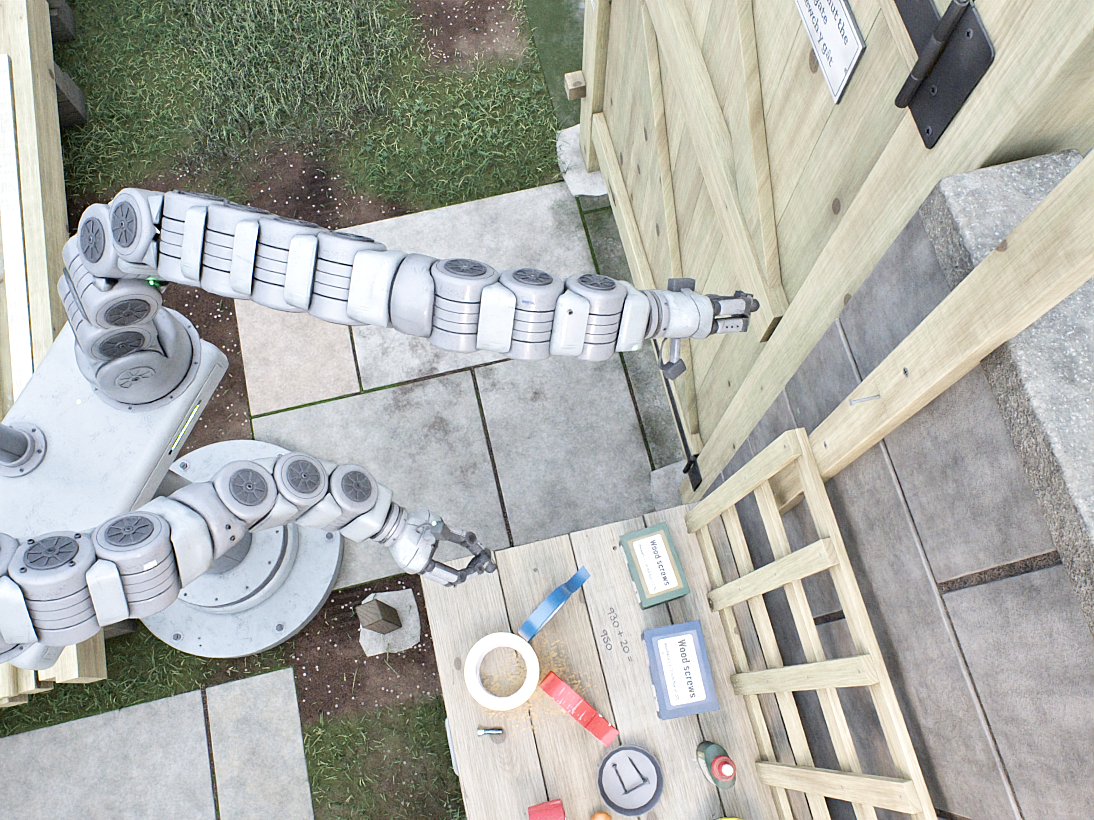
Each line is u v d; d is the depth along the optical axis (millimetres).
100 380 1295
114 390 1330
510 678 1359
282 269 999
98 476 1374
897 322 786
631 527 1427
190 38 2669
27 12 2338
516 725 1339
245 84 2598
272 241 994
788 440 1002
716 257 1542
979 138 682
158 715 2095
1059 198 506
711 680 1289
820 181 1050
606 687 1377
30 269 2110
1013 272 563
